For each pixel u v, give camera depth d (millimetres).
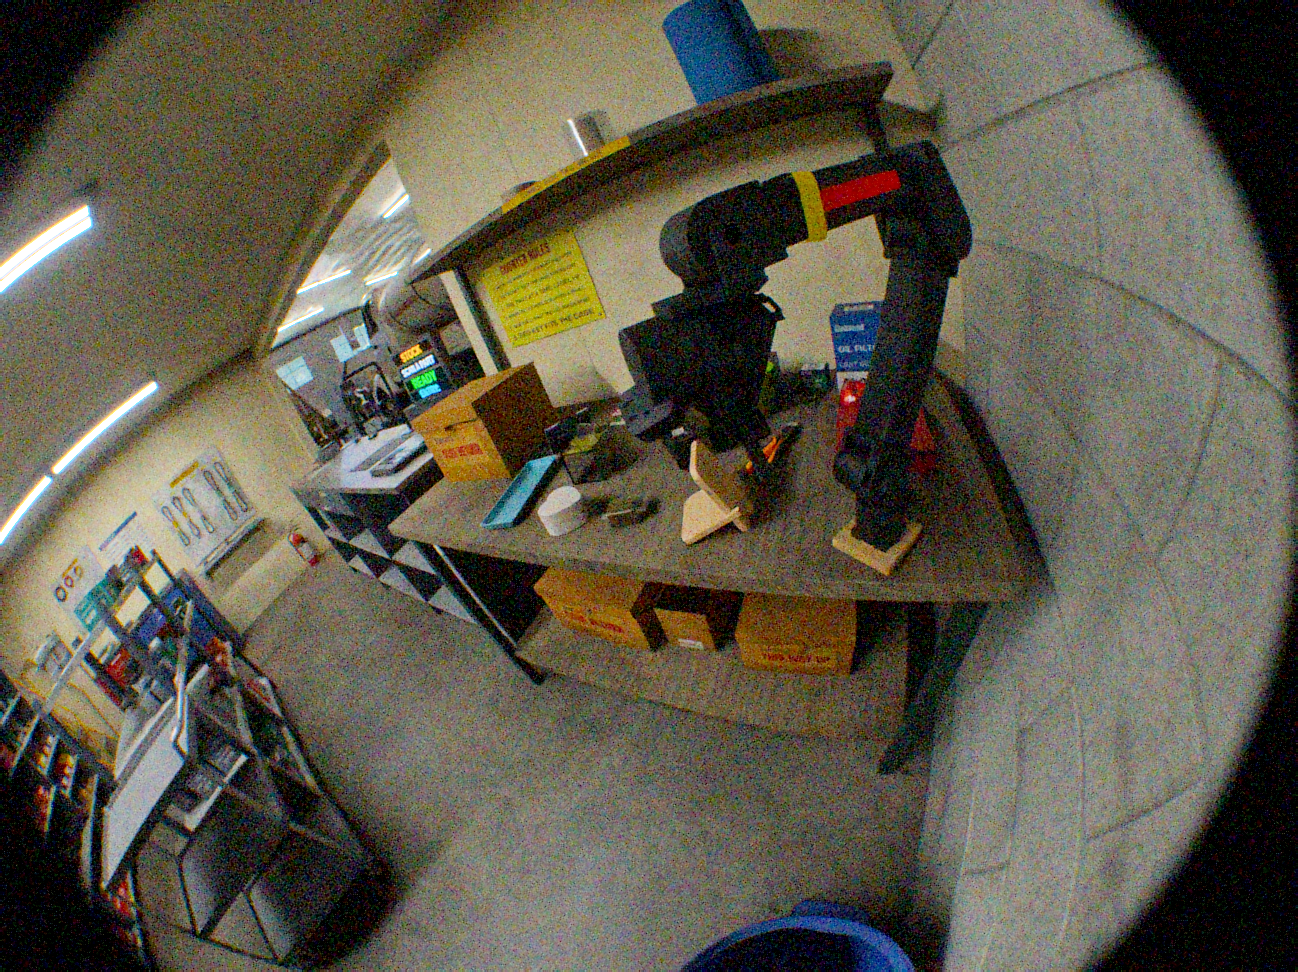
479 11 587
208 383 2512
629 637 1196
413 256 3871
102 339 710
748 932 320
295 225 1464
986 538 355
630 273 1007
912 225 261
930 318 285
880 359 332
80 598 1119
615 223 932
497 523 784
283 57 399
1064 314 258
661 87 650
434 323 4876
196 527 2389
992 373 552
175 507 2215
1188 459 83
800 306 860
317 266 7765
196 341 1744
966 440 504
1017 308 388
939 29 207
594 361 1241
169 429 2165
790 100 465
